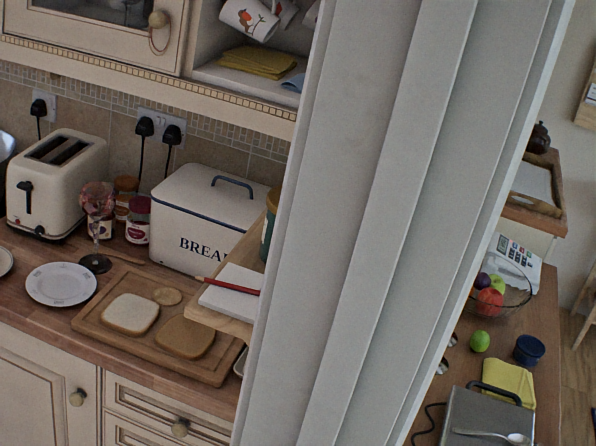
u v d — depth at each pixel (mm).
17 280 1429
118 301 1390
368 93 401
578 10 2727
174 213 1489
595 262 3185
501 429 1396
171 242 1533
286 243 471
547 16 349
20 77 1787
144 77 1298
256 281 923
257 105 1247
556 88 2931
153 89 1302
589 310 3095
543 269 2124
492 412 1438
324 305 485
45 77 1761
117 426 1431
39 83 1776
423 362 488
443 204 418
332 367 495
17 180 1487
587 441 2591
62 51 1329
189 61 1268
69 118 1798
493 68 368
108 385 1368
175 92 1290
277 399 546
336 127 418
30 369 1450
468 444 1343
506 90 371
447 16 352
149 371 1283
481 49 365
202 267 1537
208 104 1279
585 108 2867
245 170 1694
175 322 1370
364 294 455
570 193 3141
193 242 1510
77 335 1325
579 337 3072
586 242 3227
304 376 524
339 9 381
